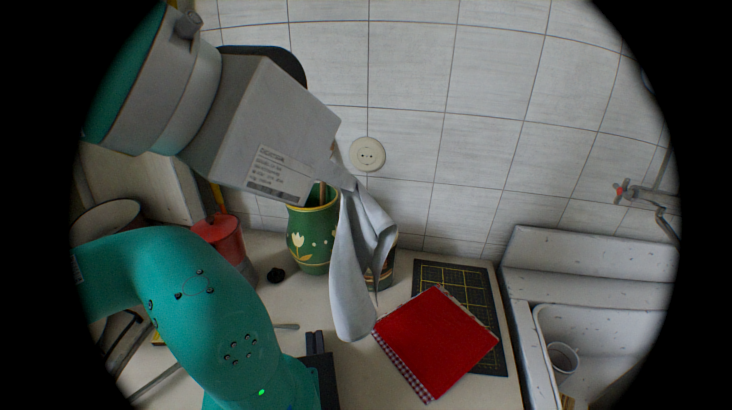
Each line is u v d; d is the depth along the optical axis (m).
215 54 0.123
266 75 0.113
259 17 0.452
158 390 0.381
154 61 0.091
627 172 0.488
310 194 0.598
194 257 0.207
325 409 0.357
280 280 0.593
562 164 0.510
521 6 0.378
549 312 0.562
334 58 0.477
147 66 0.089
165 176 0.622
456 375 0.429
